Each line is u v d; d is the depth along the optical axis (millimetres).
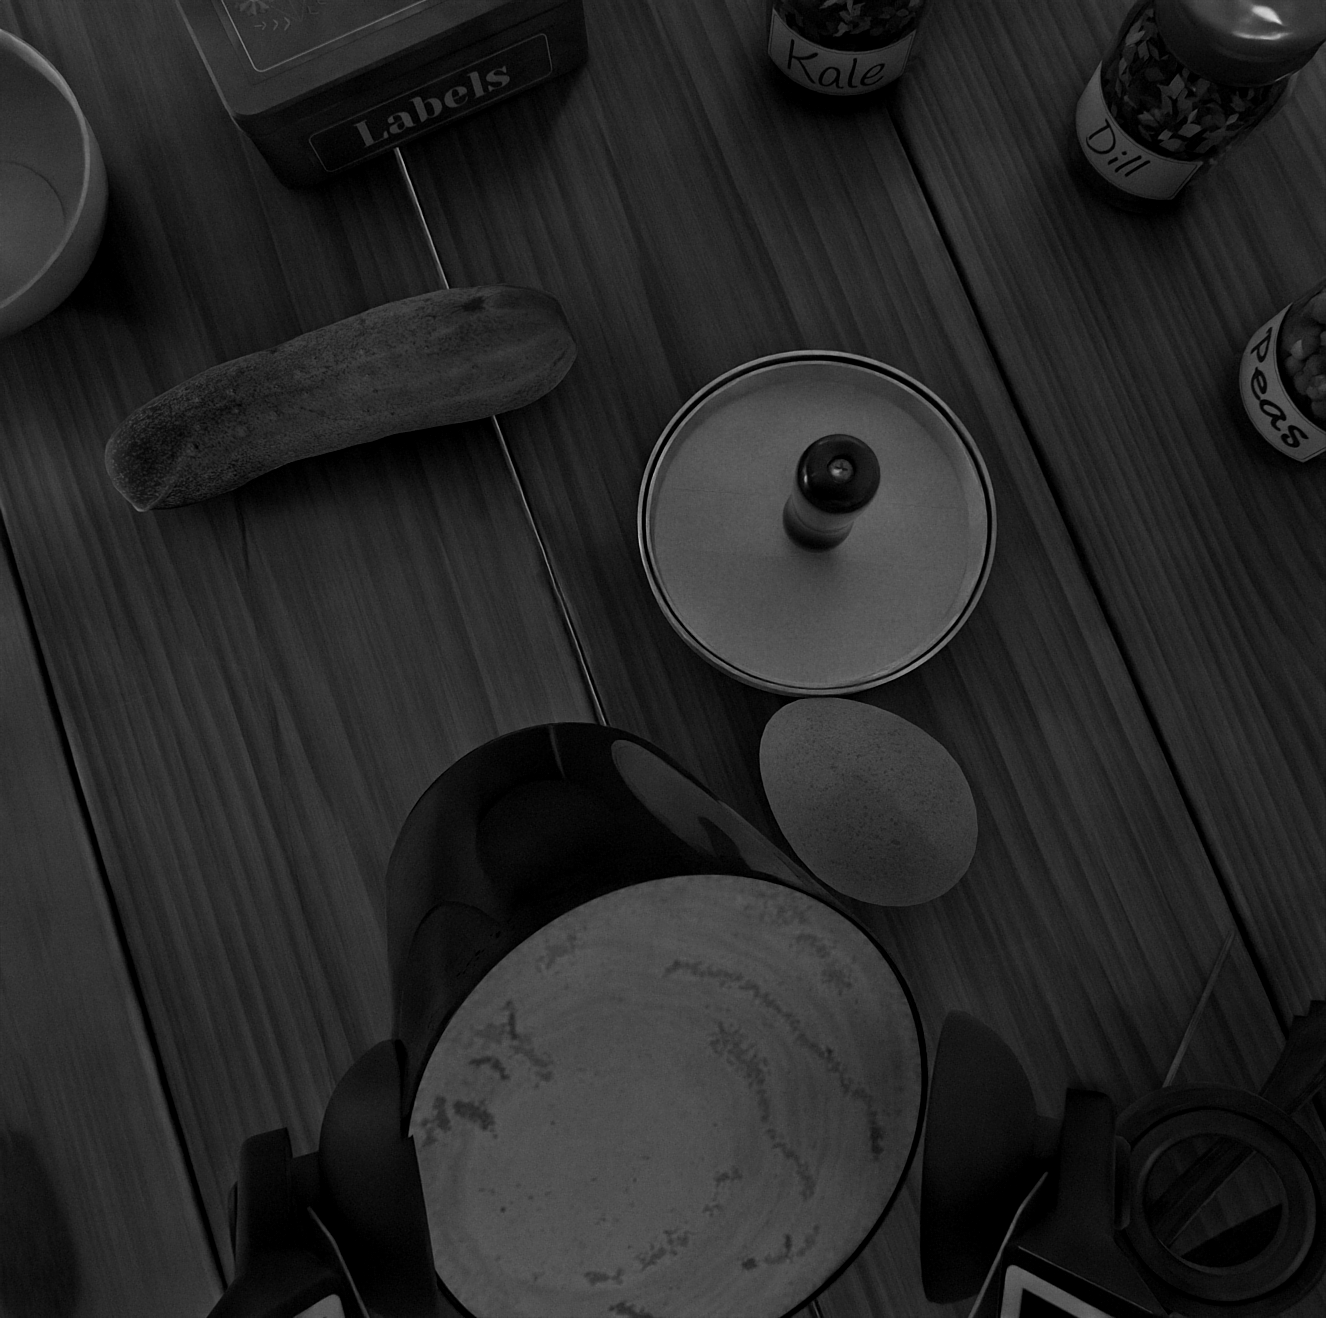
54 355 405
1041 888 376
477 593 392
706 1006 156
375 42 366
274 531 396
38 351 406
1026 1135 148
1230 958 372
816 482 315
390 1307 145
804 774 333
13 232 405
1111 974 372
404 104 390
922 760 329
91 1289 362
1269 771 381
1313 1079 338
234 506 397
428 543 394
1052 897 376
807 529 352
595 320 405
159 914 378
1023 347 402
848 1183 167
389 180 413
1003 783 381
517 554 393
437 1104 147
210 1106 369
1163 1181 363
